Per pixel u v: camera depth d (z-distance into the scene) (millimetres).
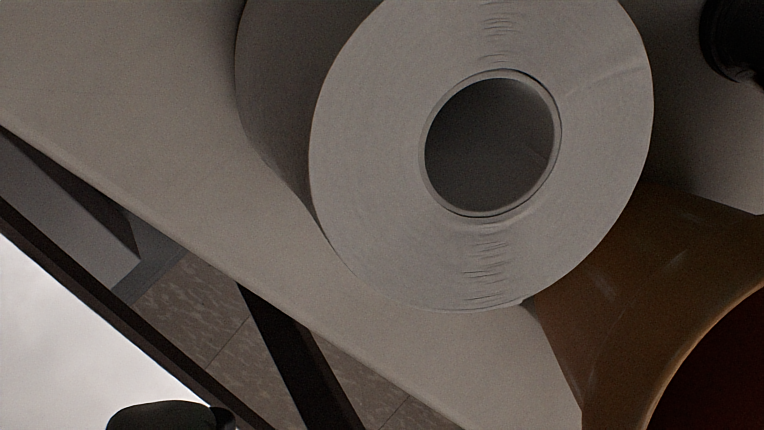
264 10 337
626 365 361
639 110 325
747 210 503
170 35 351
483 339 474
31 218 999
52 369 483
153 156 369
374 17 275
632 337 363
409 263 318
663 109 453
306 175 292
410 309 450
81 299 473
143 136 364
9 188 975
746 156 486
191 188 382
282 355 921
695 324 344
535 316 480
